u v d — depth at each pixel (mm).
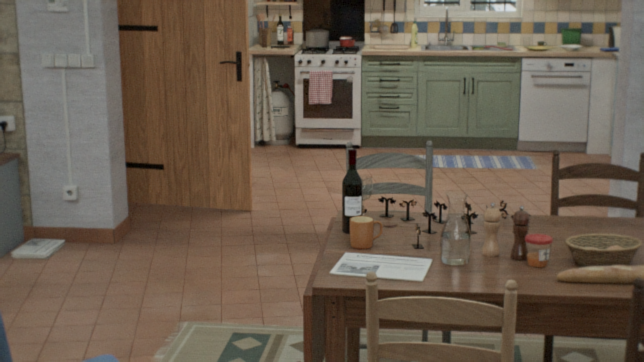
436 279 2861
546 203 6677
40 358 4117
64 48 5532
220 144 6427
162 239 5852
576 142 8418
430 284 2817
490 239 3070
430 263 2992
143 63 6451
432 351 2395
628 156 5334
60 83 5584
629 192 5380
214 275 5186
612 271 2808
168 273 5220
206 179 6515
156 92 6472
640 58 5204
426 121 8452
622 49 5391
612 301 2714
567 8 8646
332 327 2857
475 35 8788
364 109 8478
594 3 8612
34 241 5717
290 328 4433
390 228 3401
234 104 6333
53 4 5454
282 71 9067
